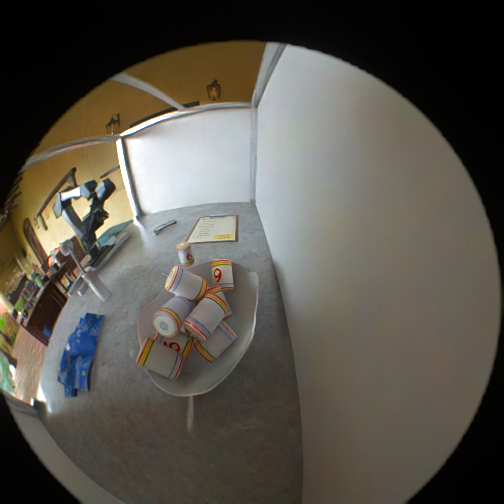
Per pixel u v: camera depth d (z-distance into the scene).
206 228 0.628
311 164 0.142
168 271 0.448
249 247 0.525
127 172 0.579
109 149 0.810
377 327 0.083
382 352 0.074
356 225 0.098
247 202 0.921
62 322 0.298
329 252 0.152
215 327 0.237
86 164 0.771
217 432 0.192
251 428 0.198
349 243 0.113
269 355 0.287
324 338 0.169
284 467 0.143
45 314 0.801
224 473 0.138
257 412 0.217
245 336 0.252
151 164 0.602
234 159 0.671
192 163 0.665
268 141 0.331
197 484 0.114
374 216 0.073
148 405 0.209
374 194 0.065
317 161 0.126
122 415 0.181
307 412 0.185
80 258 2.147
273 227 0.434
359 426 0.074
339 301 0.139
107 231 1.781
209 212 0.790
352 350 0.112
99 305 0.359
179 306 0.227
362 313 0.102
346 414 0.098
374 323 0.087
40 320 0.683
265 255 0.494
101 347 0.271
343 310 0.131
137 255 0.527
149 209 0.882
